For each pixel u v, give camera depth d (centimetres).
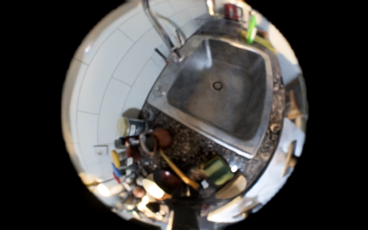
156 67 30.4
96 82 11.1
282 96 11.9
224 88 38.0
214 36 27.8
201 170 19.8
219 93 38.8
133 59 19.3
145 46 19.7
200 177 19.2
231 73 37.8
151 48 22.4
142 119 31.9
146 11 5.9
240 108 33.3
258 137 15.2
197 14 22.7
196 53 32.5
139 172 28.5
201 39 30.0
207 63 44.6
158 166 25.3
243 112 32.3
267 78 15.7
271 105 14.4
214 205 12.6
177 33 20.7
